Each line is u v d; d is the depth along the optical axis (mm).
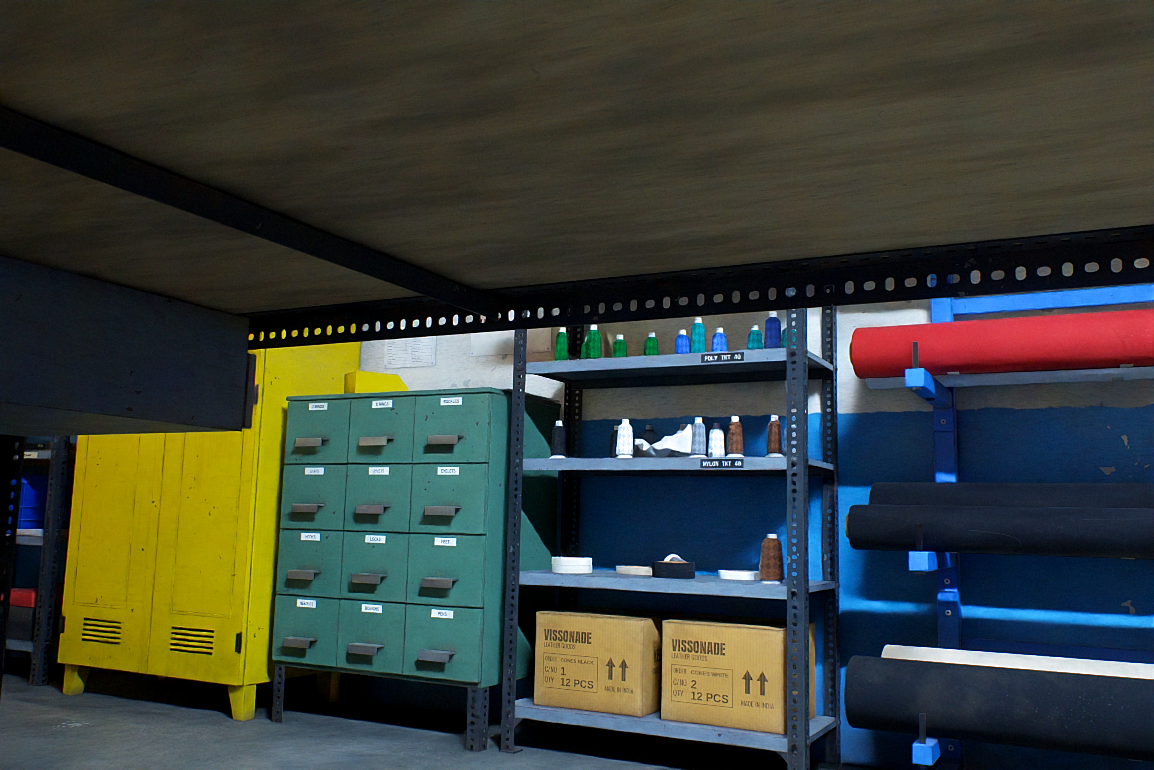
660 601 2904
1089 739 2007
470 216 876
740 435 2574
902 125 656
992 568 2517
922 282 966
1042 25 523
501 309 1181
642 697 2552
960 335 2230
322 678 3339
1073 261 908
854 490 2695
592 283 1099
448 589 2752
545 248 972
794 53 561
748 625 2479
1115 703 1993
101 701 3237
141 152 741
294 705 3254
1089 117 636
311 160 749
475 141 703
